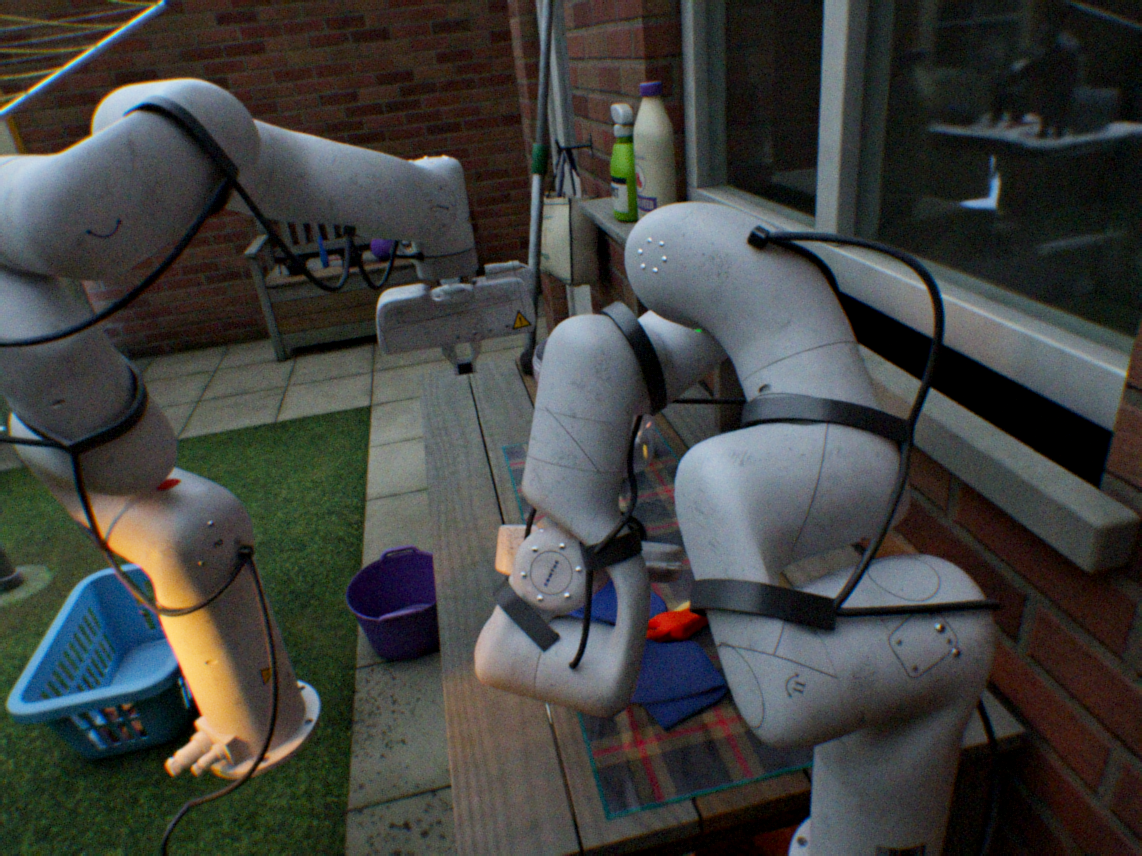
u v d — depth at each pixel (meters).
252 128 0.603
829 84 1.047
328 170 0.717
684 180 1.667
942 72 1.993
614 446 0.626
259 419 3.692
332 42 4.213
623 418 0.627
